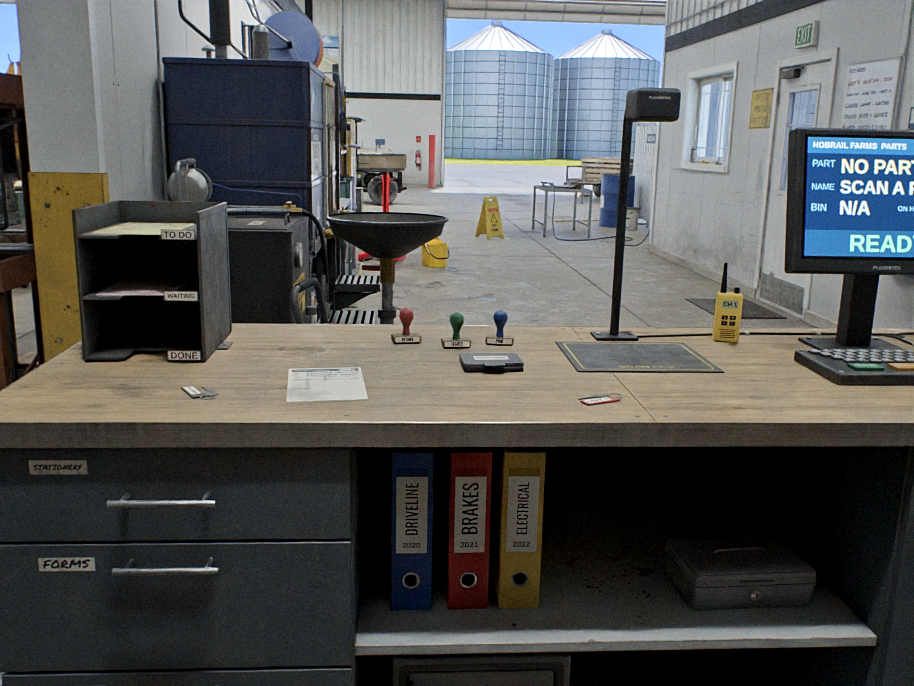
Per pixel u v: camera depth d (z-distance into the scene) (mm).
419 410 1455
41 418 1371
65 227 3195
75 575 1429
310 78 4045
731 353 1908
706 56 9562
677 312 7416
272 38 6058
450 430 1399
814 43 7017
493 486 1790
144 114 3789
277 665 1492
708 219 9466
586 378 1678
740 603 1671
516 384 1625
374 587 1727
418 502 1597
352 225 2832
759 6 8100
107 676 1475
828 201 1835
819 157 1828
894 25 5918
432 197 21582
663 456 2193
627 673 2135
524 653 1689
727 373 1739
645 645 1565
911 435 1455
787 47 7556
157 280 1874
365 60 25359
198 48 4789
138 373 1640
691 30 9996
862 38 6328
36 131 3119
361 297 5497
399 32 25223
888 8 5992
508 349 1898
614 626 1607
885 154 1838
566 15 25222
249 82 3955
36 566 1421
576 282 8893
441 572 1793
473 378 1659
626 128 1916
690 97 10133
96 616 1448
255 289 3367
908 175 1844
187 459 1395
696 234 9847
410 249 2955
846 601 1705
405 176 26209
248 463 1404
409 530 1609
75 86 3092
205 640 1472
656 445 1429
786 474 1972
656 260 10735
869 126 6199
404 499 1594
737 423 1429
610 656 2205
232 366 1706
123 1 3493
